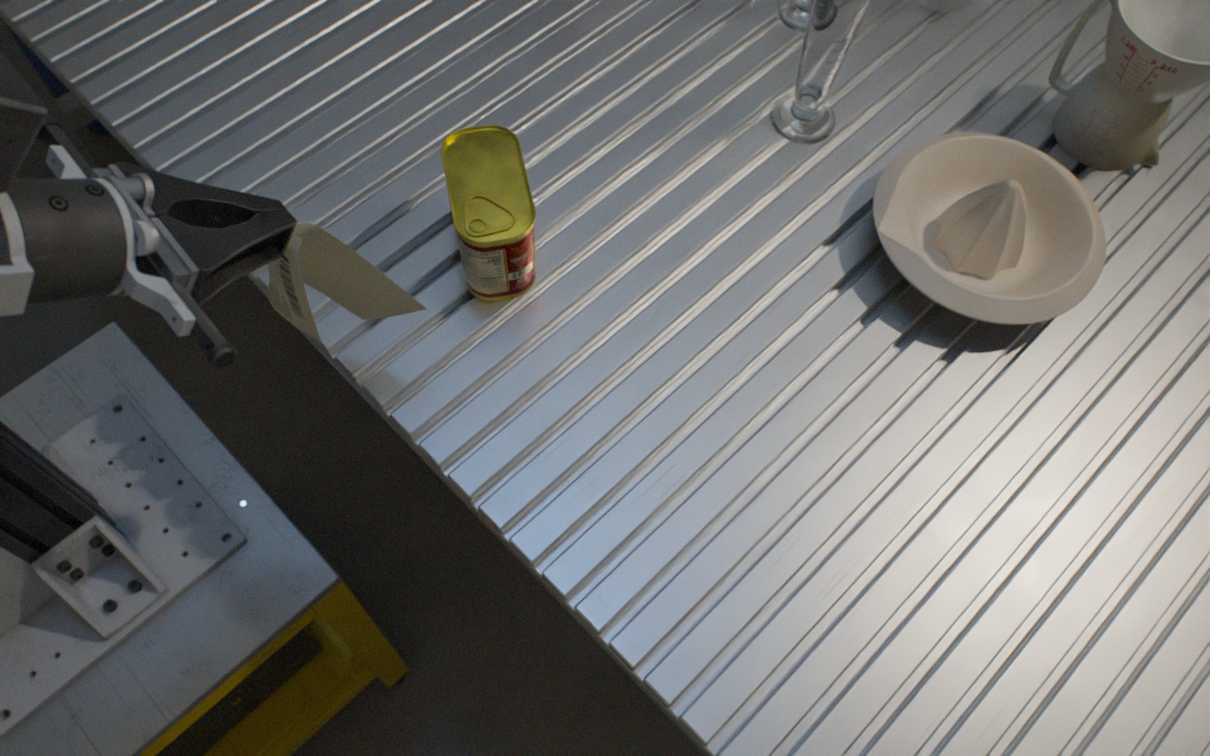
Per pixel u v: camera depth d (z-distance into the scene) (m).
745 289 0.761
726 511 0.690
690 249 0.775
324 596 0.882
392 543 1.375
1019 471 0.702
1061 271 0.739
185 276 0.469
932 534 0.676
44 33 0.851
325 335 0.727
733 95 0.866
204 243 0.488
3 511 0.725
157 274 0.468
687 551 0.676
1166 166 0.834
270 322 1.526
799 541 0.670
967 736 0.617
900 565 0.665
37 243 0.421
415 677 1.294
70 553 0.811
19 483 0.731
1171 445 0.728
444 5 0.885
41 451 0.900
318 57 0.850
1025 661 0.640
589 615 0.642
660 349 0.733
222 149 0.801
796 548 0.668
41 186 0.434
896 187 0.755
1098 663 0.641
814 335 0.744
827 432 0.708
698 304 0.761
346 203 0.784
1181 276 0.783
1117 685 0.647
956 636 0.657
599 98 0.842
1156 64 0.719
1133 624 0.654
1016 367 0.739
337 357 0.719
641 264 0.767
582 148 0.817
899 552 0.674
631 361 0.734
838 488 0.689
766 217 0.793
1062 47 0.812
